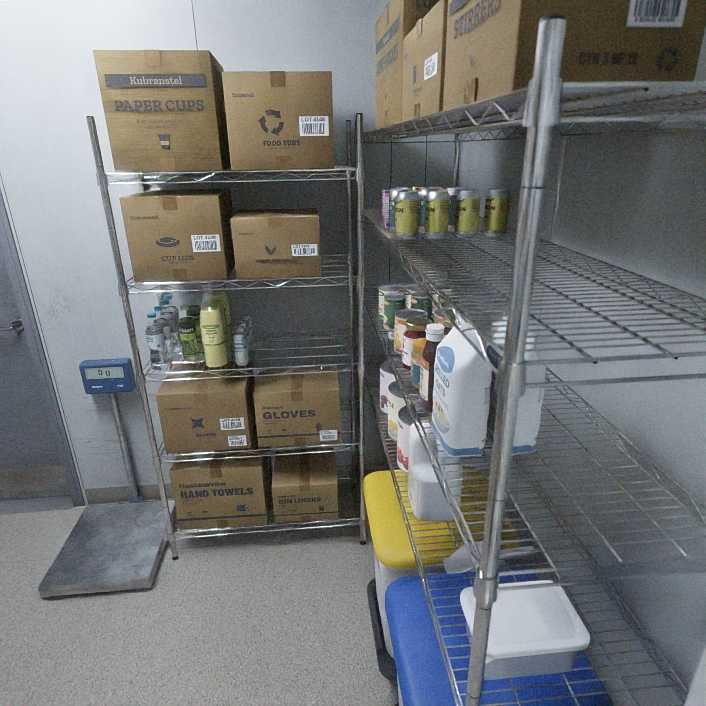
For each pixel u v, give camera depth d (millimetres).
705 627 903
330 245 2276
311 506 2285
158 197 1726
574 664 1135
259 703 1696
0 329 2285
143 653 1872
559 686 1087
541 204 525
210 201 1746
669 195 938
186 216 1757
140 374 1942
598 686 1096
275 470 2342
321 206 2207
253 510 2259
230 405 2051
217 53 1952
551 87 478
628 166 1052
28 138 2001
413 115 1103
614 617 1183
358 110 2076
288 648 1882
